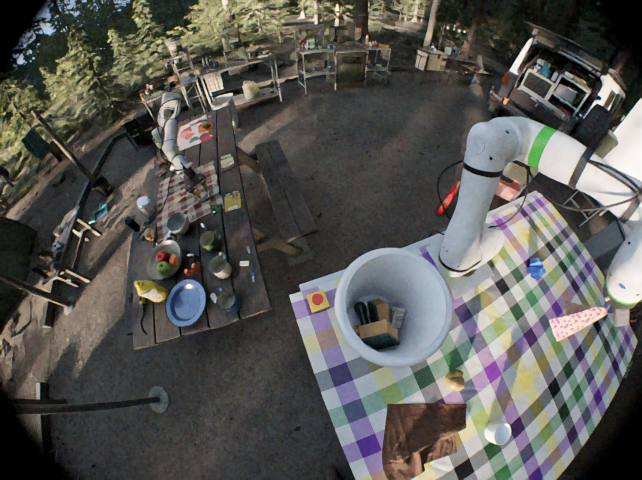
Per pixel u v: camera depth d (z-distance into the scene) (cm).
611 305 24.7
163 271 87.4
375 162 246.7
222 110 188.0
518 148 38.6
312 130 287.8
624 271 18.4
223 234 105.3
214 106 256.4
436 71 399.0
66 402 89.2
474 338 68.3
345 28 304.9
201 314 79.4
